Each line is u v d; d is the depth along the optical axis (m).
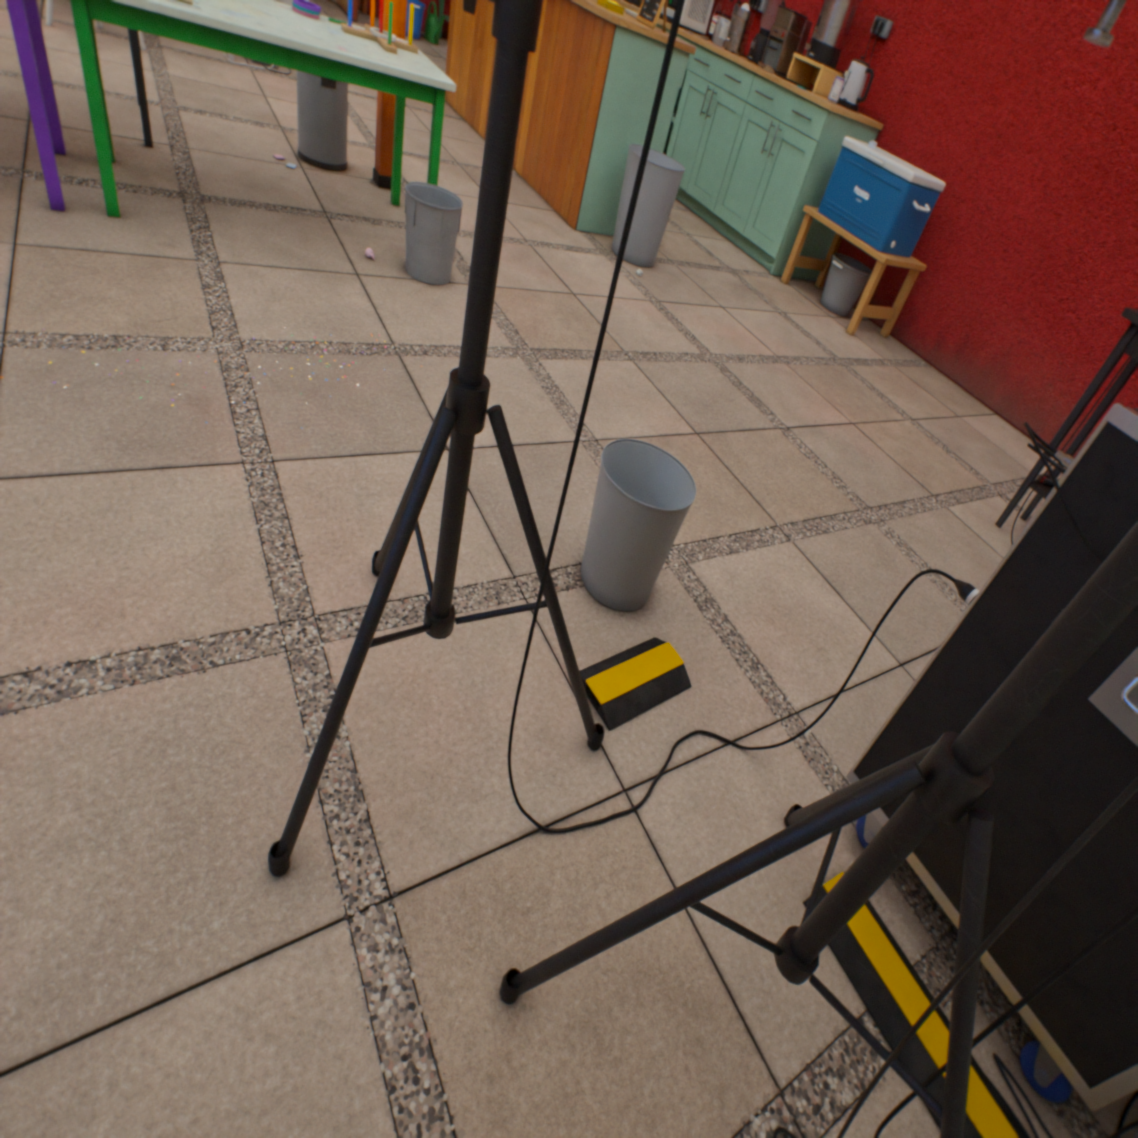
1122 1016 0.963
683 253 4.208
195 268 2.189
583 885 1.143
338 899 1.010
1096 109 3.310
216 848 1.007
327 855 1.049
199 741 1.111
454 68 4.934
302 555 1.464
